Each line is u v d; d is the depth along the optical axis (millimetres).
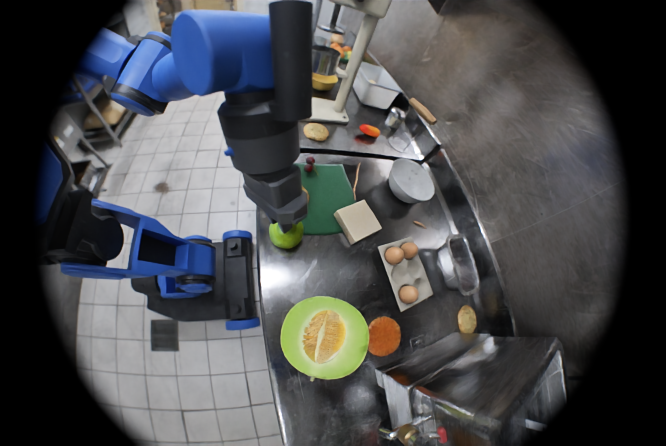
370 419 277
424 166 676
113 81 157
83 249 210
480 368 206
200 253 530
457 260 498
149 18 869
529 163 337
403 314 402
